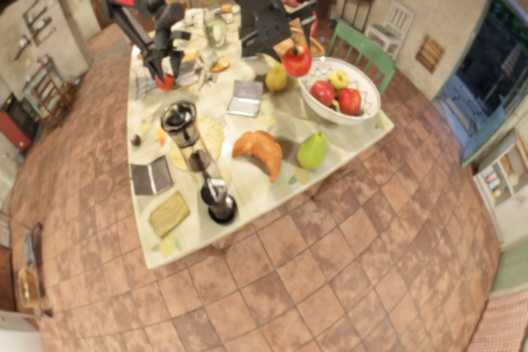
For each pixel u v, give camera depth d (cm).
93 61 246.8
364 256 101.9
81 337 55.9
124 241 102.1
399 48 193.6
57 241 90.3
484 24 160.5
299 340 78.8
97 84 197.4
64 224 99.8
